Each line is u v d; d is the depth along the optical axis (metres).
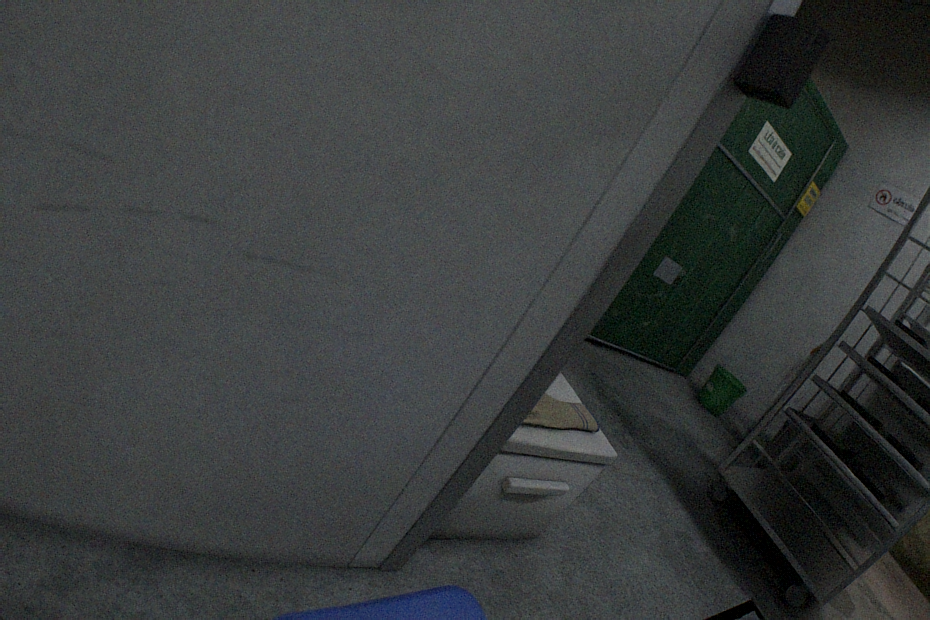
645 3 0.369
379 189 0.404
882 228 2.161
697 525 1.448
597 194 0.472
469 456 0.645
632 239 0.516
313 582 0.680
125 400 0.436
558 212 0.471
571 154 0.438
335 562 0.717
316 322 0.458
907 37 2.059
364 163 0.387
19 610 0.384
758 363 2.709
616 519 1.256
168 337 0.415
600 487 1.362
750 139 2.120
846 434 2.105
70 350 0.386
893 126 2.149
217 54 0.302
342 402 0.526
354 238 0.422
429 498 0.681
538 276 0.509
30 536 0.466
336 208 0.401
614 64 0.397
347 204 0.402
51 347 0.376
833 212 2.461
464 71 0.366
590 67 0.393
